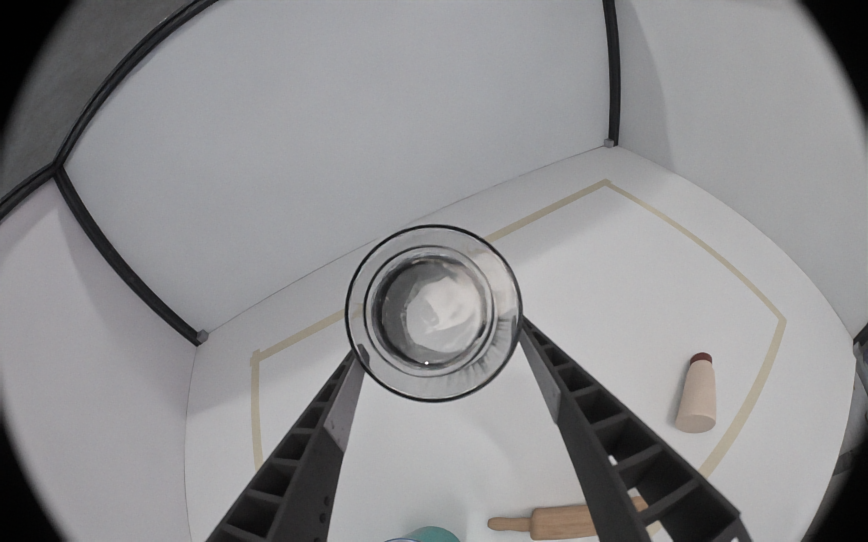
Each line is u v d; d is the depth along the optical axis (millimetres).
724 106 295
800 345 144
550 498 224
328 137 462
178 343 494
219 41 234
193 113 294
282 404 396
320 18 297
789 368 144
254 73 313
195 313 538
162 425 314
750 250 322
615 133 707
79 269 196
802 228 186
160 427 305
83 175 173
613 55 509
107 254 288
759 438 125
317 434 69
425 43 403
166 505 188
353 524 242
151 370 358
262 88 340
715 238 382
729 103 274
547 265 470
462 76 478
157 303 439
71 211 168
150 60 164
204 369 498
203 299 531
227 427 374
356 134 483
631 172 617
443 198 668
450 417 332
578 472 55
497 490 249
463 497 252
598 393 65
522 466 263
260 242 530
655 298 356
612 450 57
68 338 134
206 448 340
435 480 275
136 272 381
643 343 316
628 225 483
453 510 242
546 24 429
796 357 141
